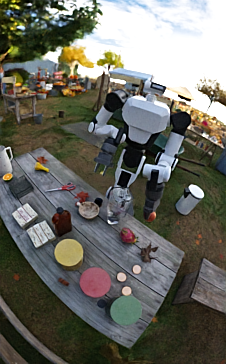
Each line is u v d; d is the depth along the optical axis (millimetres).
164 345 570
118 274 551
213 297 647
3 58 5293
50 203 789
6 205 694
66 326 678
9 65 10169
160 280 551
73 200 846
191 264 1292
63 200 829
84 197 862
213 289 704
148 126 713
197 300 648
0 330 414
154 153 2428
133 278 550
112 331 344
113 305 357
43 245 580
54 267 522
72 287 473
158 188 593
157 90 625
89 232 703
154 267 604
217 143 3107
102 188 2008
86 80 11820
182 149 2334
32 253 542
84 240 662
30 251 546
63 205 800
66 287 467
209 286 730
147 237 739
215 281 759
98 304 398
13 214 633
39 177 933
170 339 614
